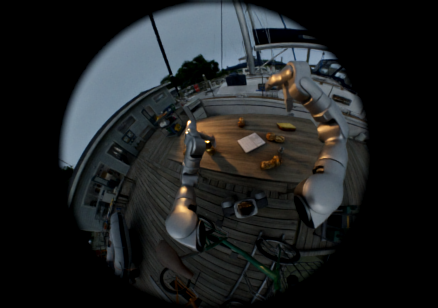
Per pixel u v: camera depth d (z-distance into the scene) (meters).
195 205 0.171
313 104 0.066
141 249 0.637
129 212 1.461
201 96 2.925
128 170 3.615
